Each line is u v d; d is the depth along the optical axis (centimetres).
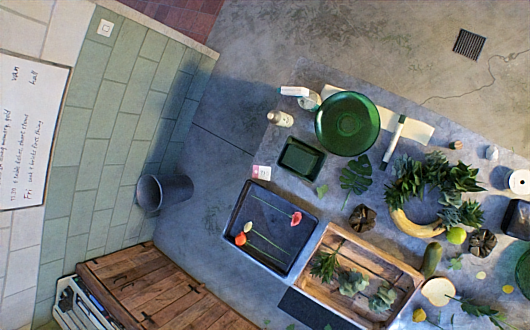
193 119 244.0
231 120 228.1
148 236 265.4
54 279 176.6
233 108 227.0
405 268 91.1
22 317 164.2
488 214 83.8
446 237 87.3
